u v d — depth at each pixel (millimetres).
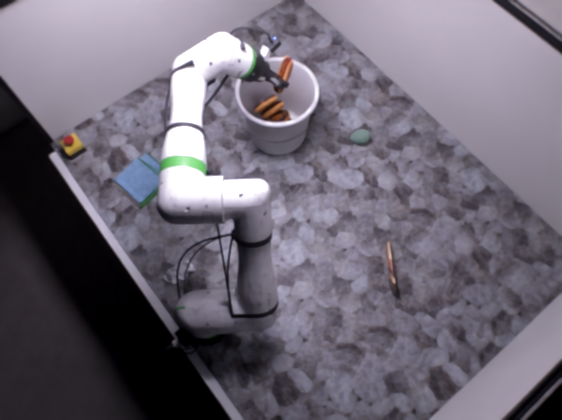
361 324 1661
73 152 1891
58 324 2445
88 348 2397
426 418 1543
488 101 1671
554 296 1689
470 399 1370
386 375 1596
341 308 1683
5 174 2781
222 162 1910
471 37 1560
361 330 1653
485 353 1618
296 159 1912
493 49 1517
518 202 1830
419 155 1913
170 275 1723
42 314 2465
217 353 1629
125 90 2014
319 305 1688
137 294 2501
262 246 1300
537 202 1773
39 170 2788
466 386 1551
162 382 2332
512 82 1534
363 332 1651
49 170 2787
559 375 972
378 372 1600
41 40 1585
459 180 1868
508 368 1350
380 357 1618
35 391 2321
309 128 1966
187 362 2367
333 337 1645
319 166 1898
